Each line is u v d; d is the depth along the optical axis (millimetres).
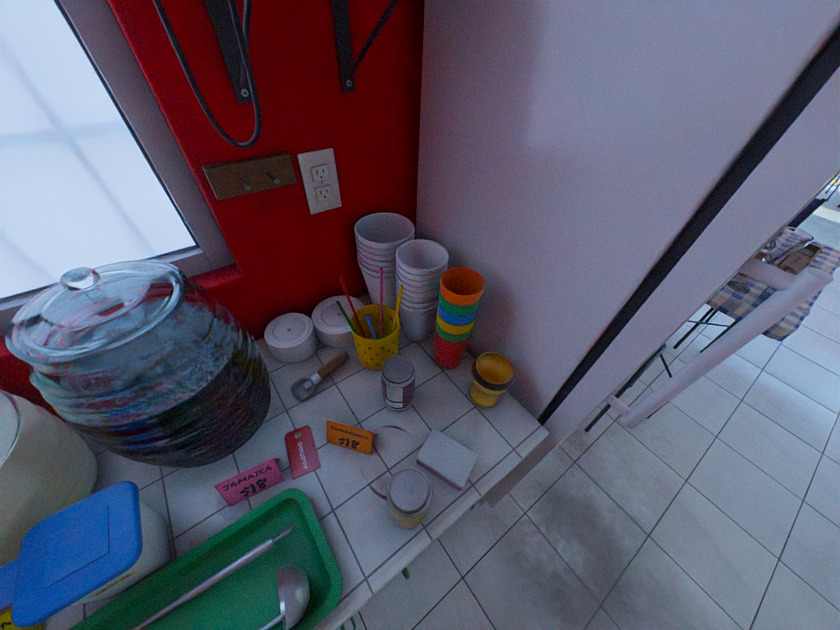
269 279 670
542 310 541
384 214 712
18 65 374
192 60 404
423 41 506
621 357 455
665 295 373
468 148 523
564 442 1447
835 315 2142
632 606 1067
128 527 387
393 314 678
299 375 686
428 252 656
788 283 311
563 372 562
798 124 244
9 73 374
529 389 664
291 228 627
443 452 556
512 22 384
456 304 546
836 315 2142
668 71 291
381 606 1038
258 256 623
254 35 423
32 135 413
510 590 1081
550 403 656
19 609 334
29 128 408
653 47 292
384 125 609
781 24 232
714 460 1422
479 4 407
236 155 496
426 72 528
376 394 663
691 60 276
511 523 1217
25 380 516
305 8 437
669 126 306
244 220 564
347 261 768
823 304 2217
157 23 368
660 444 1461
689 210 321
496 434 616
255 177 517
